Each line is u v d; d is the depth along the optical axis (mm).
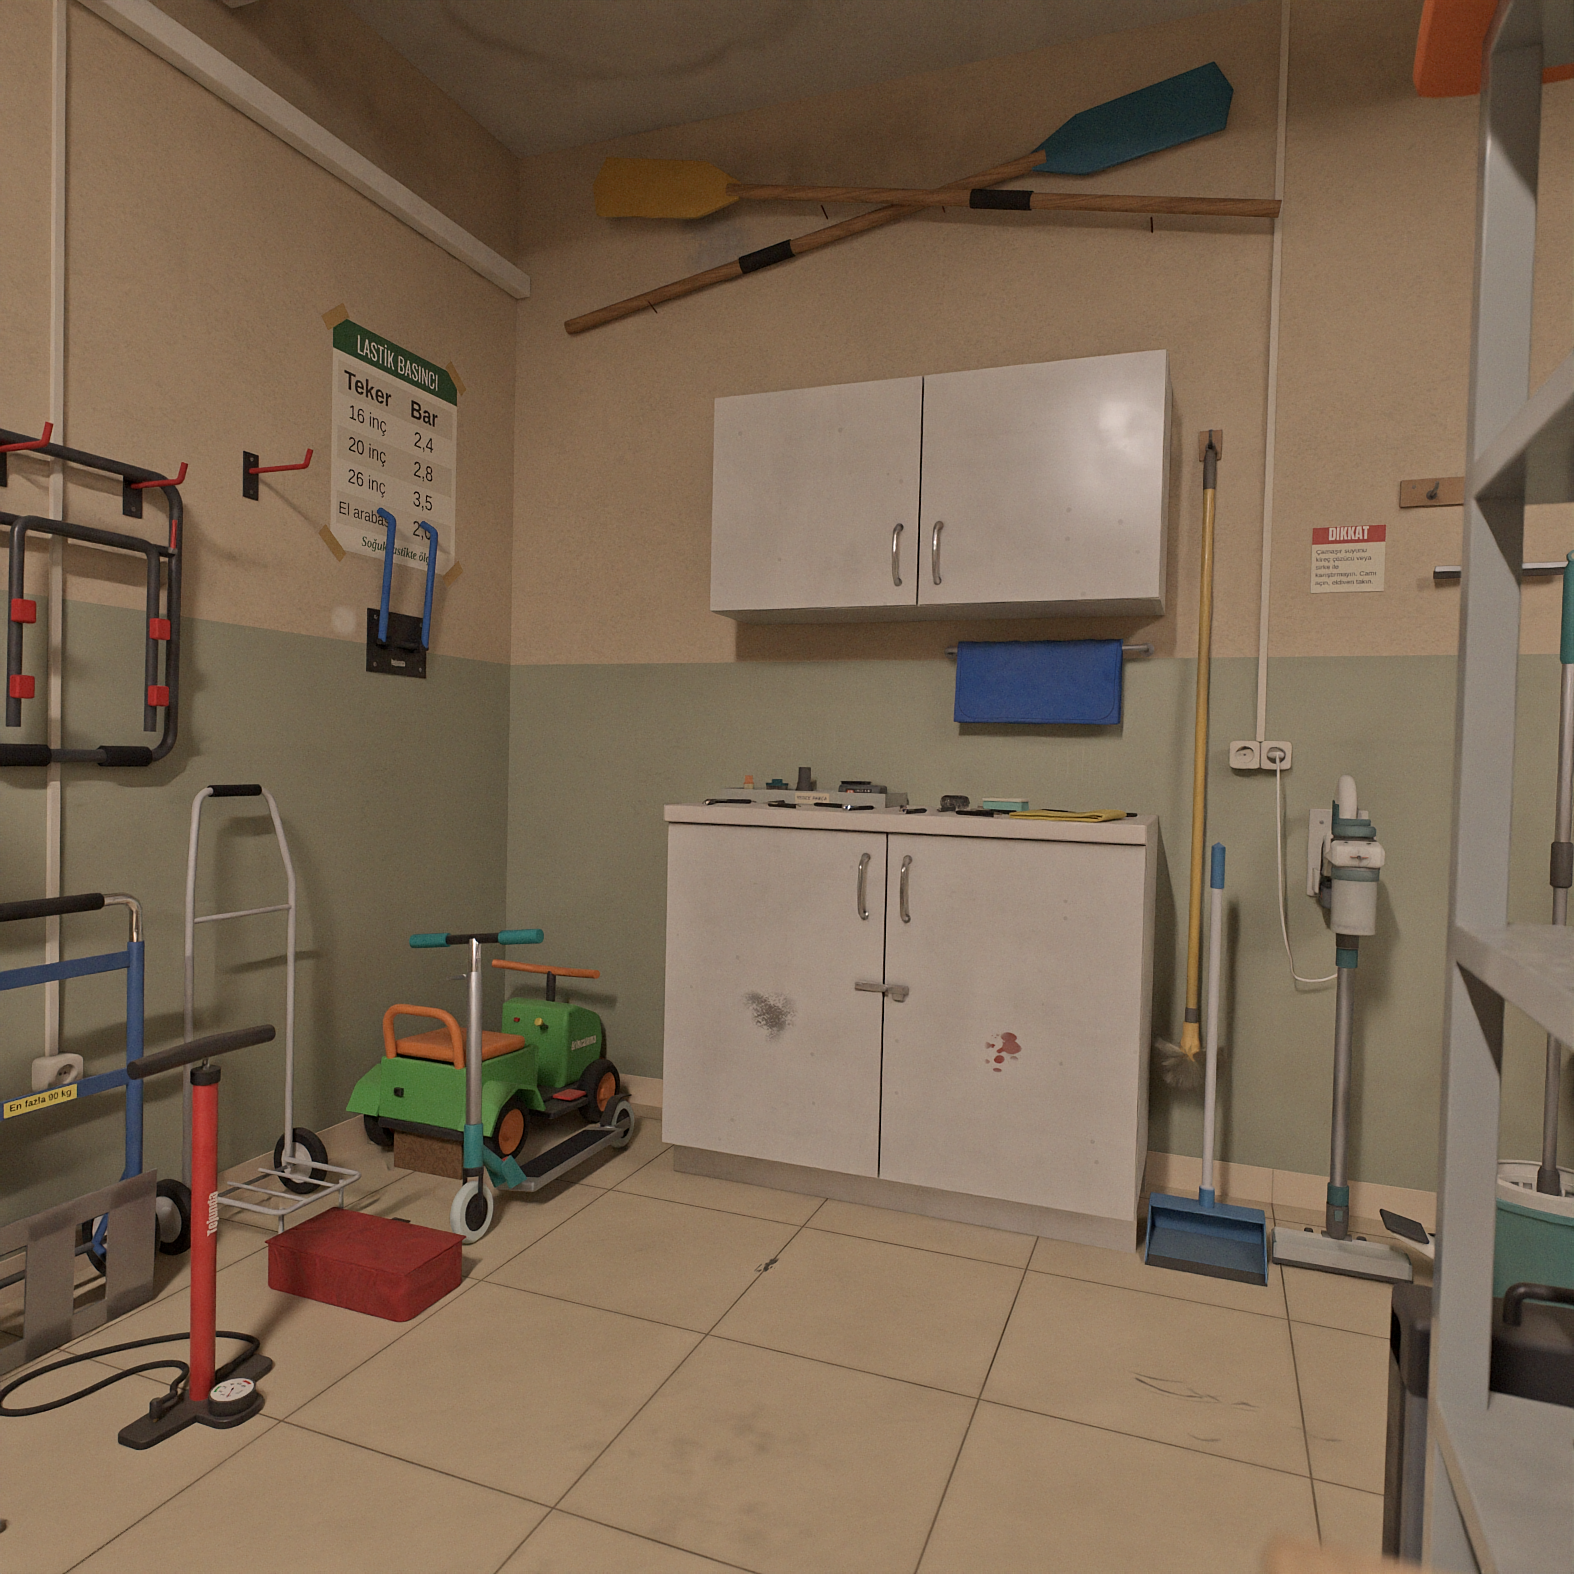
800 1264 2175
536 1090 2644
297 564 2519
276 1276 2015
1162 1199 2353
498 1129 2535
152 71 2142
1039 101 2700
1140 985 2180
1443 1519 857
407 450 2847
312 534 2558
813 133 2917
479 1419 1646
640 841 3141
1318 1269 2190
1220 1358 1866
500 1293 2030
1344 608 2470
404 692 2866
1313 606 2493
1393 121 2420
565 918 3237
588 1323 1931
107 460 2031
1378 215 2434
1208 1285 2128
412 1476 1513
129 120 2100
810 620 2865
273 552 2454
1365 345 2447
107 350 2074
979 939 2297
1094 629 2671
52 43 1959
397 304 2796
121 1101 2149
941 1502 1486
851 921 2401
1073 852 2224
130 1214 1919
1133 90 2619
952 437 2505
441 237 2883
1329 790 2487
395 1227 2095
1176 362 2593
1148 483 2350
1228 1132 2576
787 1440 1613
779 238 2957
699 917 2537
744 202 2993
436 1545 1383
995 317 2748
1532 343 2331
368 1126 2639
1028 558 2446
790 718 2966
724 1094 2520
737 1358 1830
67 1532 1390
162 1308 1947
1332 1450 1621
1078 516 2405
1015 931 2270
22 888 1956
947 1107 2328
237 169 2332
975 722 2733
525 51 2758
